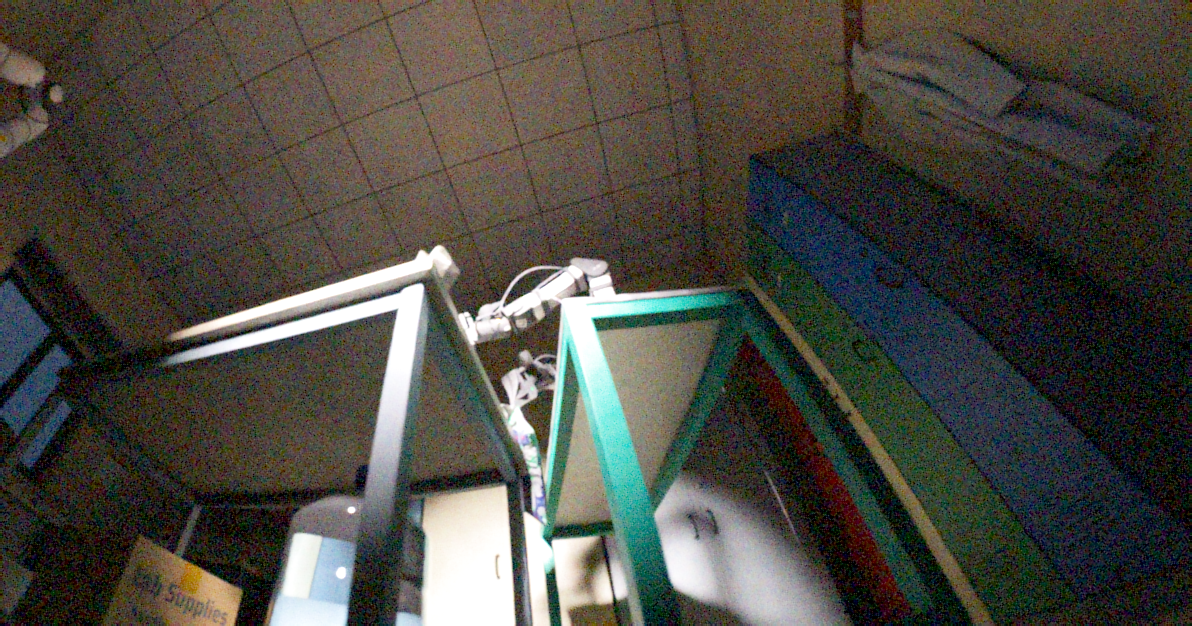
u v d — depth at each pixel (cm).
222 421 93.3
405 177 324.8
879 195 108.1
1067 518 33.1
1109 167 37.0
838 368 123.0
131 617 47.8
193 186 325.5
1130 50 29.3
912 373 83.5
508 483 96.3
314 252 361.6
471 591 162.9
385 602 29.2
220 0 247.1
